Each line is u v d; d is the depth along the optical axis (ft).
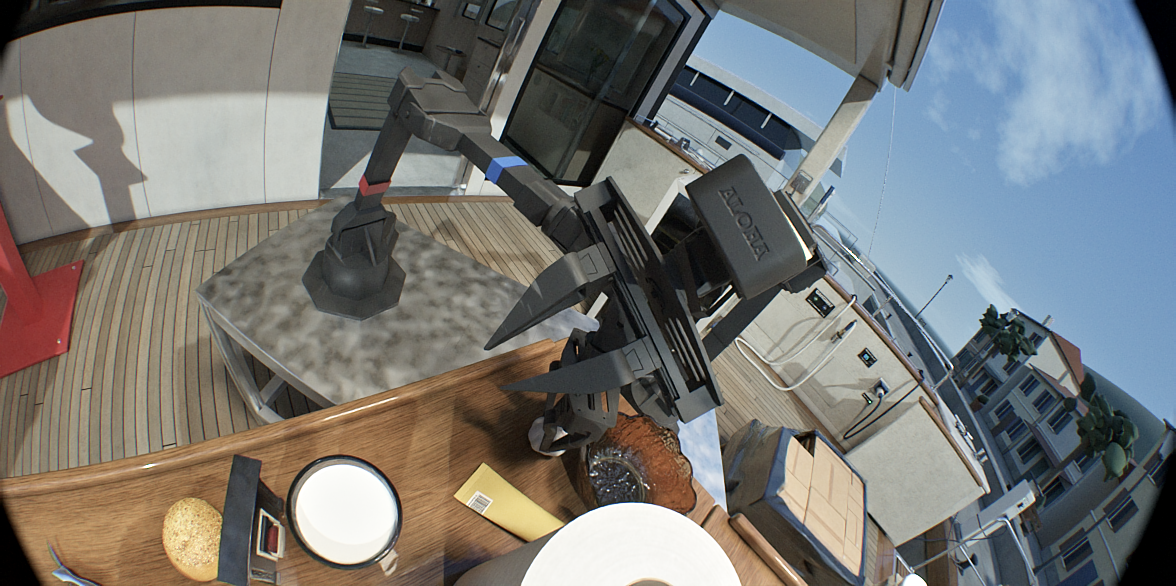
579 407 0.943
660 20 7.912
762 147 17.021
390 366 1.669
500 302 2.463
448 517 0.911
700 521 1.261
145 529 0.273
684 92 19.379
